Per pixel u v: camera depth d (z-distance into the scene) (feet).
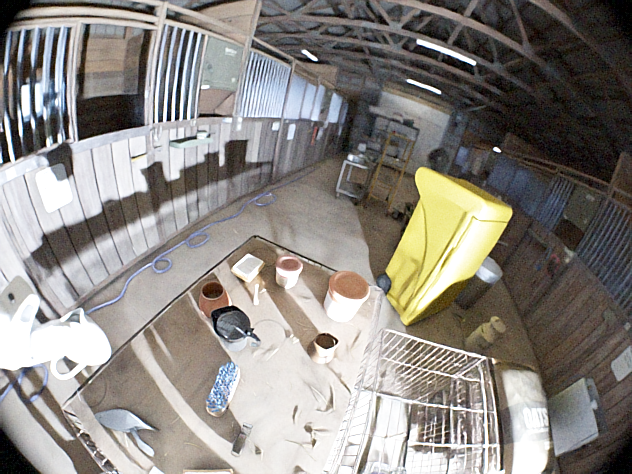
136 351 1.484
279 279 2.802
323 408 1.617
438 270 4.827
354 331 2.493
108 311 3.576
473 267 5.505
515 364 2.515
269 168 11.704
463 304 6.898
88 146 2.599
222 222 8.127
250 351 1.968
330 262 7.662
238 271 2.696
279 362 1.949
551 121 9.555
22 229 1.480
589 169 9.284
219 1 7.484
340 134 23.026
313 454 1.212
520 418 1.464
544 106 11.146
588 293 3.540
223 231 7.663
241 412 1.410
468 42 9.776
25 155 1.174
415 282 5.652
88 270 3.396
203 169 6.920
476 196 3.837
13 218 1.234
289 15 10.168
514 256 9.074
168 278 5.172
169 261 5.610
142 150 4.097
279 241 8.000
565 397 1.700
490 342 4.581
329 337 2.097
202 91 5.389
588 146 8.264
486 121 20.726
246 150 8.955
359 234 9.864
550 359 4.175
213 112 6.946
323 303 2.782
